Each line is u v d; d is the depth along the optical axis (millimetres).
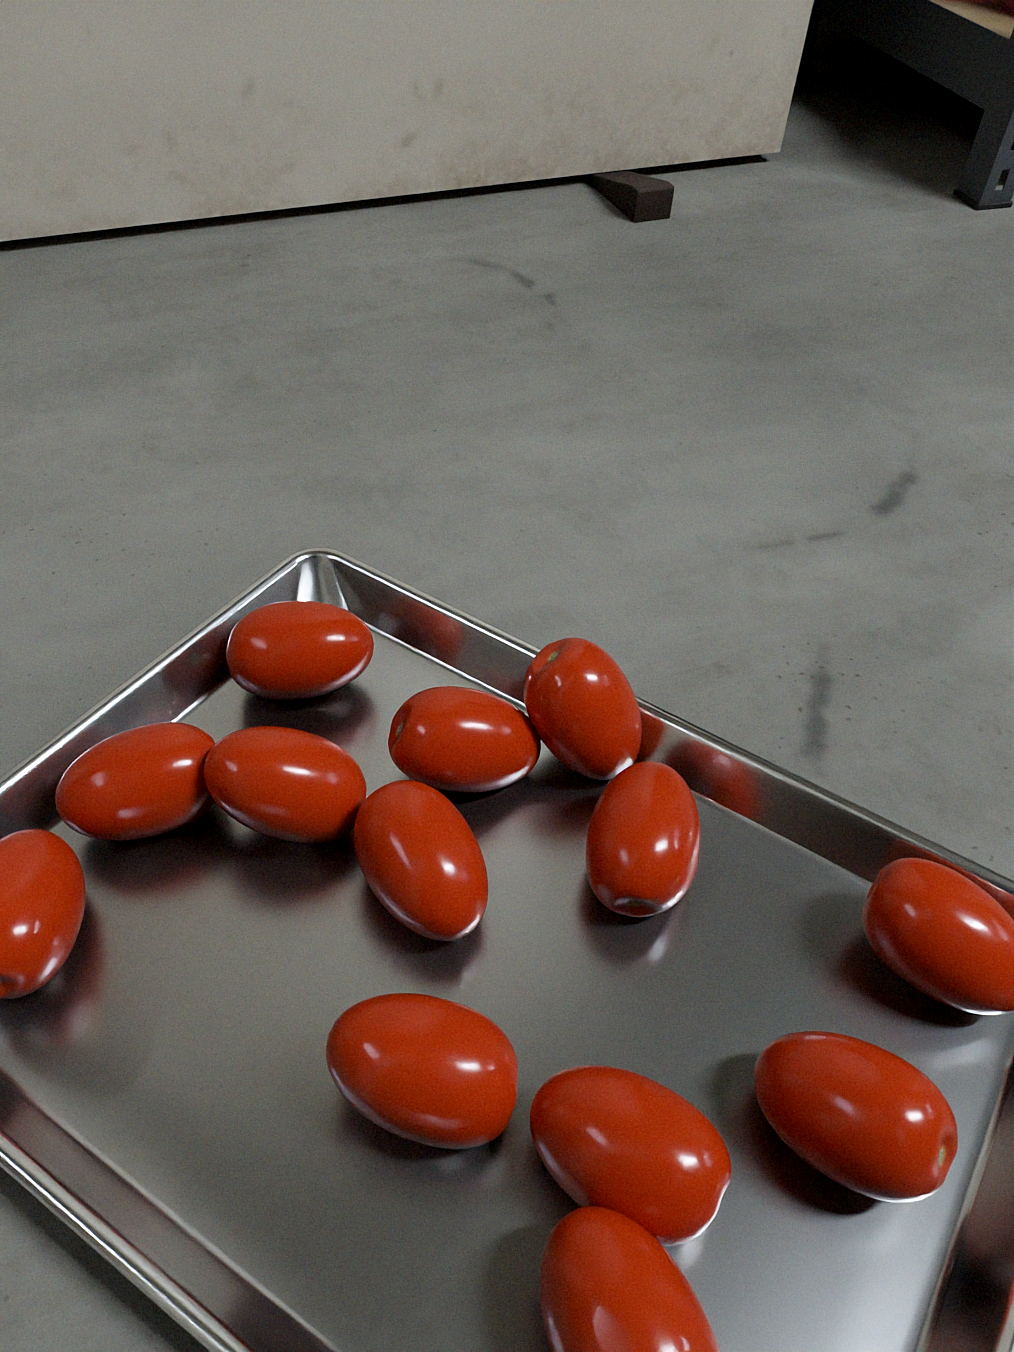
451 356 806
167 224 942
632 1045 429
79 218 888
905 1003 447
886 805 523
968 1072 428
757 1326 361
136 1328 353
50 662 563
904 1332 362
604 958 455
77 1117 398
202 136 882
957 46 1043
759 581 638
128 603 597
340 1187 385
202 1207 378
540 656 504
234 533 645
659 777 467
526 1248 374
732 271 932
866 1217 387
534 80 958
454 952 454
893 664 593
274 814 453
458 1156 395
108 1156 389
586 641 500
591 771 504
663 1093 371
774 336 853
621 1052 426
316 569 598
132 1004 430
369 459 706
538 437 735
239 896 468
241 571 621
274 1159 391
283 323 828
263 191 932
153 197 900
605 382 790
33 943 405
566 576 632
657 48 982
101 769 455
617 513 678
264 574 583
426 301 865
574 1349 320
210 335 810
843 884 488
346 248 926
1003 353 851
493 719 487
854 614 621
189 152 887
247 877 475
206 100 865
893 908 430
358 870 480
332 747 474
